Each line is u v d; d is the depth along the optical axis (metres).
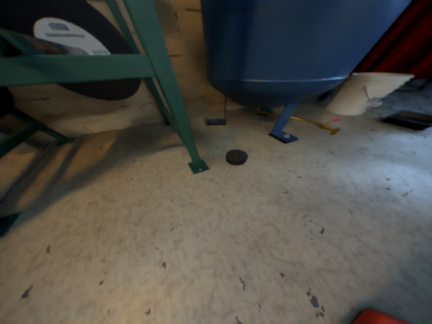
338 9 0.188
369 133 0.540
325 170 0.368
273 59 0.252
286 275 0.192
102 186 0.337
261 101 0.384
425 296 0.173
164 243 0.229
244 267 0.200
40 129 0.457
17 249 0.226
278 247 0.221
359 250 0.215
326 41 0.221
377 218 0.257
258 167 0.384
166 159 0.424
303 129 0.582
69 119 0.505
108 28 0.240
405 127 0.577
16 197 0.314
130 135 0.568
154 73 0.141
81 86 0.291
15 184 0.348
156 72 0.141
